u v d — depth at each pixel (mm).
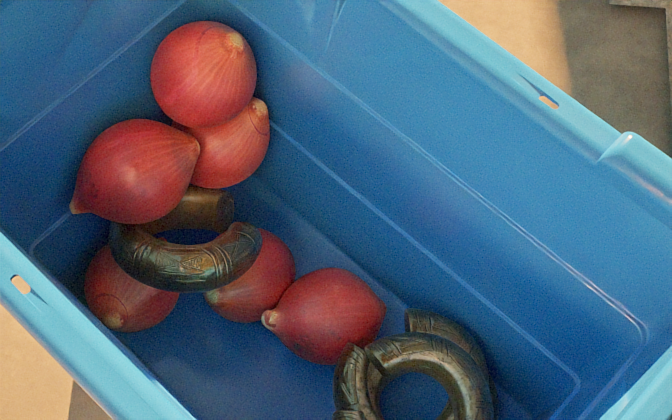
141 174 660
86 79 656
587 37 917
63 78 642
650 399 451
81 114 672
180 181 678
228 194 750
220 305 728
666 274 533
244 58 656
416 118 612
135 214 674
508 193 593
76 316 481
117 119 704
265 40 680
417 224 694
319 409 754
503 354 721
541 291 632
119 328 731
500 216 610
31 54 608
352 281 732
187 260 675
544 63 905
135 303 727
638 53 909
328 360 729
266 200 831
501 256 640
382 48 589
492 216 616
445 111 585
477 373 666
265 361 771
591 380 644
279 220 823
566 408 646
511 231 612
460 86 558
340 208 760
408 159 645
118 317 723
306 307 716
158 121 742
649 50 910
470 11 931
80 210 690
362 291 731
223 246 688
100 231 765
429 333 684
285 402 757
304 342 720
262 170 822
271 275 734
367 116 647
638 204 513
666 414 448
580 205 549
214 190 747
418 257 719
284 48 668
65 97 650
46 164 675
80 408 774
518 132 547
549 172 550
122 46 666
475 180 609
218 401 758
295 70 677
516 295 658
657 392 452
